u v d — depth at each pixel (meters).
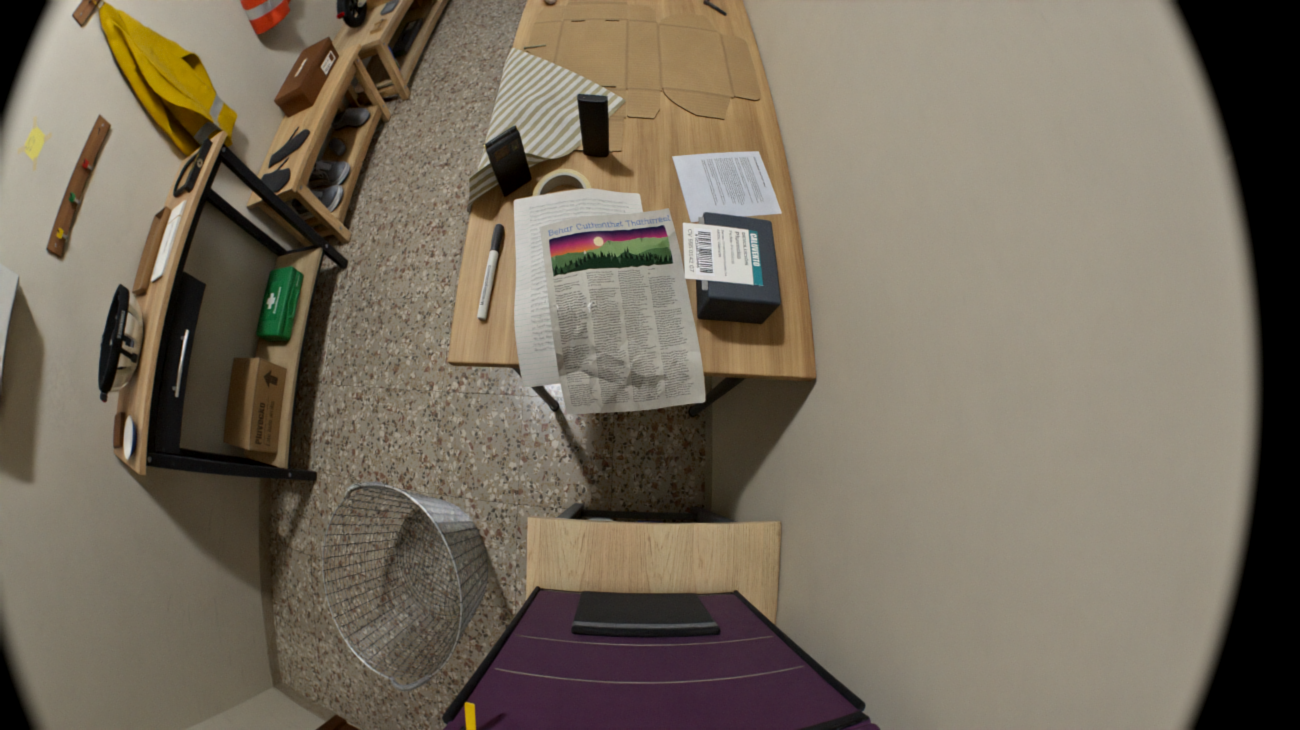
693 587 0.611
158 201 0.525
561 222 0.549
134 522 0.462
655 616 0.474
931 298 0.284
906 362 0.328
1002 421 0.191
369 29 1.210
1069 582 0.098
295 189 1.001
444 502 1.148
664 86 0.636
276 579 1.154
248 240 1.039
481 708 0.247
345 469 1.253
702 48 0.663
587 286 0.519
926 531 0.275
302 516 1.213
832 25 0.381
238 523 1.006
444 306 1.367
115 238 0.361
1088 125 0.067
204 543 0.796
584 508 1.234
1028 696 0.102
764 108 0.633
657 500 1.238
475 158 1.496
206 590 0.757
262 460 1.057
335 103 1.139
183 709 0.445
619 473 1.255
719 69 0.649
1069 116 0.082
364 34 1.203
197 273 0.781
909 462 0.315
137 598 0.402
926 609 0.252
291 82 0.964
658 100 0.628
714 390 0.950
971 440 0.227
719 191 0.590
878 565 0.346
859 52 0.336
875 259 0.380
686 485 1.246
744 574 0.613
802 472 0.575
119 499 0.407
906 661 0.261
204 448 0.853
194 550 0.736
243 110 0.827
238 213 0.917
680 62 0.651
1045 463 0.141
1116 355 0.077
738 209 0.584
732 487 0.960
